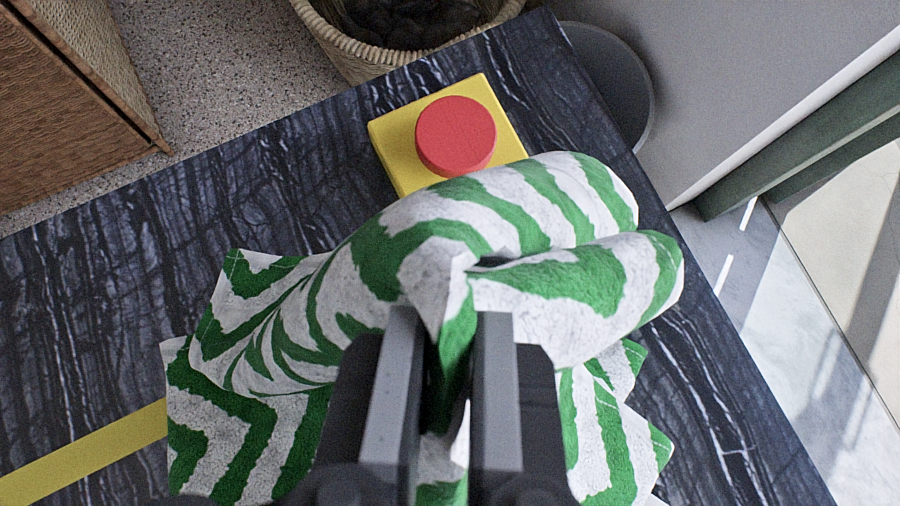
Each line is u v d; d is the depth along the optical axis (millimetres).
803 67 657
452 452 120
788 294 1129
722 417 382
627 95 954
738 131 797
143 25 1180
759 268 1137
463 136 328
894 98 686
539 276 148
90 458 360
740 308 1120
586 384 297
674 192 1007
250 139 405
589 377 299
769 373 1098
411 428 95
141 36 1175
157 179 396
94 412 366
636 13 893
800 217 1161
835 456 1073
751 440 380
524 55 426
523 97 420
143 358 373
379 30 1101
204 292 383
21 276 380
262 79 1169
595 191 222
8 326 374
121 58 1072
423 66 421
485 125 329
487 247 142
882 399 1100
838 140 783
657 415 380
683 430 379
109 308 378
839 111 761
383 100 415
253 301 373
